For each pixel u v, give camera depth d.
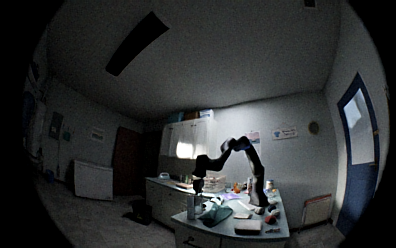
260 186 0.879
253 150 1.054
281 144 1.556
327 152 1.064
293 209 1.036
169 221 1.332
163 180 1.947
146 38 0.872
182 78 1.599
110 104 2.377
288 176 1.317
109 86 1.675
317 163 1.117
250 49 1.061
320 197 0.843
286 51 0.965
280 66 1.201
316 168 1.099
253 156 1.020
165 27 0.790
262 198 0.783
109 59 1.097
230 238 0.377
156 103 2.329
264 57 1.128
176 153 2.119
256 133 1.825
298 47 0.856
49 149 0.714
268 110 1.850
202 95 2.008
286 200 1.172
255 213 0.617
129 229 0.932
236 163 1.821
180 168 2.328
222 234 0.409
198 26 0.858
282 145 1.542
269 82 1.530
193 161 2.238
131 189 2.565
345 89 0.671
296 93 1.651
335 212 0.445
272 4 0.521
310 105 1.452
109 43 0.863
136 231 0.956
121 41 0.893
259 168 0.893
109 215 1.044
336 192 0.677
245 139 1.040
